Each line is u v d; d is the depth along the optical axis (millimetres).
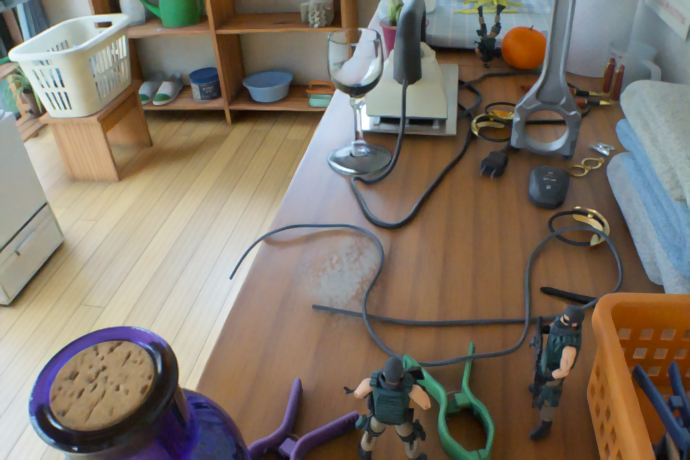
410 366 399
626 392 282
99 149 2027
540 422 367
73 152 2058
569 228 509
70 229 1881
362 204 574
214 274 1654
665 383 376
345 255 519
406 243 528
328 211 576
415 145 678
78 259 1744
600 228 527
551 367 330
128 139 2329
